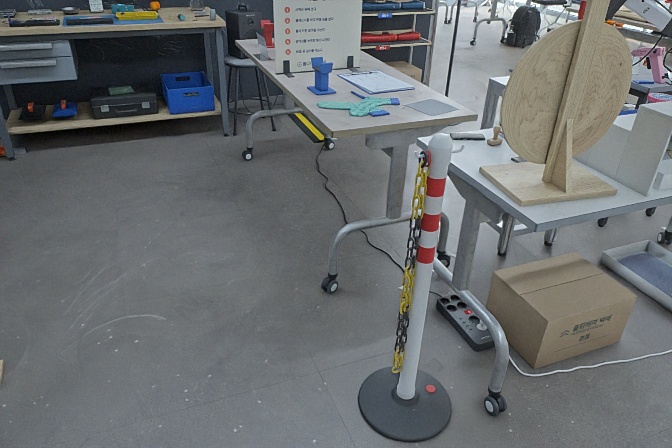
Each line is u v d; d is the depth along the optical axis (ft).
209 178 10.123
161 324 6.567
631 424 5.463
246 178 10.168
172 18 10.816
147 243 8.125
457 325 6.563
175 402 5.543
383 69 8.298
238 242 8.220
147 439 5.151
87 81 12.083
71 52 10.083
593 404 5.674
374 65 8.498
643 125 4.639
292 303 6.986
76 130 12.058
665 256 8.040
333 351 6.248
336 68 8.216
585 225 8.974
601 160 5.118
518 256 8.100
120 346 6.221
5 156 10.731
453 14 27.420
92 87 11.757
